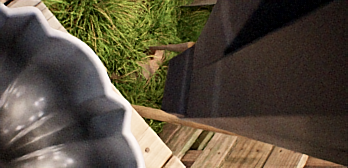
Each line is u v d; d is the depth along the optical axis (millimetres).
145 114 912
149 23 1319
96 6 1206
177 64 67
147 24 1362
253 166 806
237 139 946
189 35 1433
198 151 1055
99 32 1161
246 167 820
